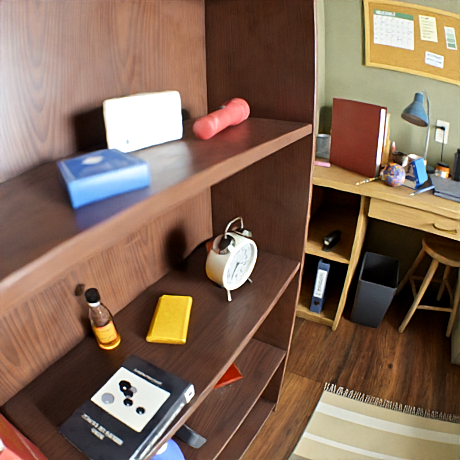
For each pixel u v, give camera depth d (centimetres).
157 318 51.1
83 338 47.3
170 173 27.1
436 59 104.0
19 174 31.8
